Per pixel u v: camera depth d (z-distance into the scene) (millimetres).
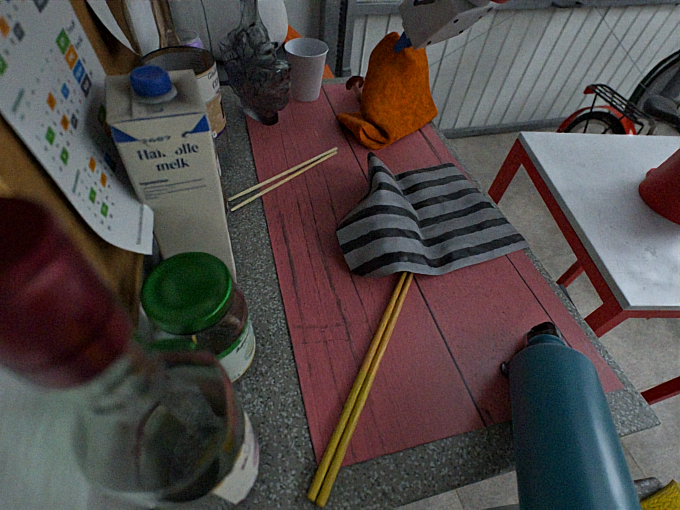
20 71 192
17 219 81
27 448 169
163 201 299
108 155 284
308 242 475
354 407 343
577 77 2168
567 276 1248
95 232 261
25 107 190
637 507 225
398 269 405
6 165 173
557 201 691
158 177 281
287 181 548
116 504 245
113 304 105
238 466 215
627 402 367
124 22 441
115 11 409
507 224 510
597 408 276
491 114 2228
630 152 783
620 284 558
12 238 77
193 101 263
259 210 509
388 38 584
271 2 739
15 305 75
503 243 484
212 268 287
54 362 93
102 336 100
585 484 230
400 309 413
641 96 2035
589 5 1789
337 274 445
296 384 361
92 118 271
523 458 269
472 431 342
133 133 248
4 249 75
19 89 188
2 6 186
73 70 252
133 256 334
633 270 577
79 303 89
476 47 1862
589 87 1751
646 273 574
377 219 435
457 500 1078
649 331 1471
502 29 1820
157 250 456
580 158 760
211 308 263
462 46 1810
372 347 379
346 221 451
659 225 645
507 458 329
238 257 456
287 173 555
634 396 371
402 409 350
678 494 323
